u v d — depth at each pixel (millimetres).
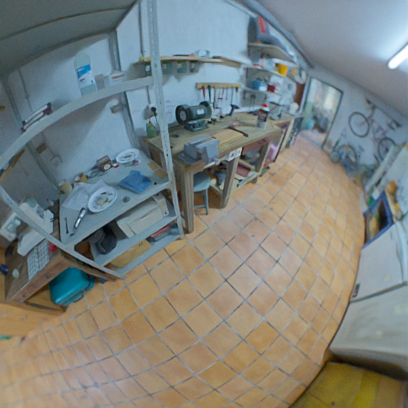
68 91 426
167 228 1165
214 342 810
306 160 2402
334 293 869
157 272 1199
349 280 891
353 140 1817
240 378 546
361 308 437
